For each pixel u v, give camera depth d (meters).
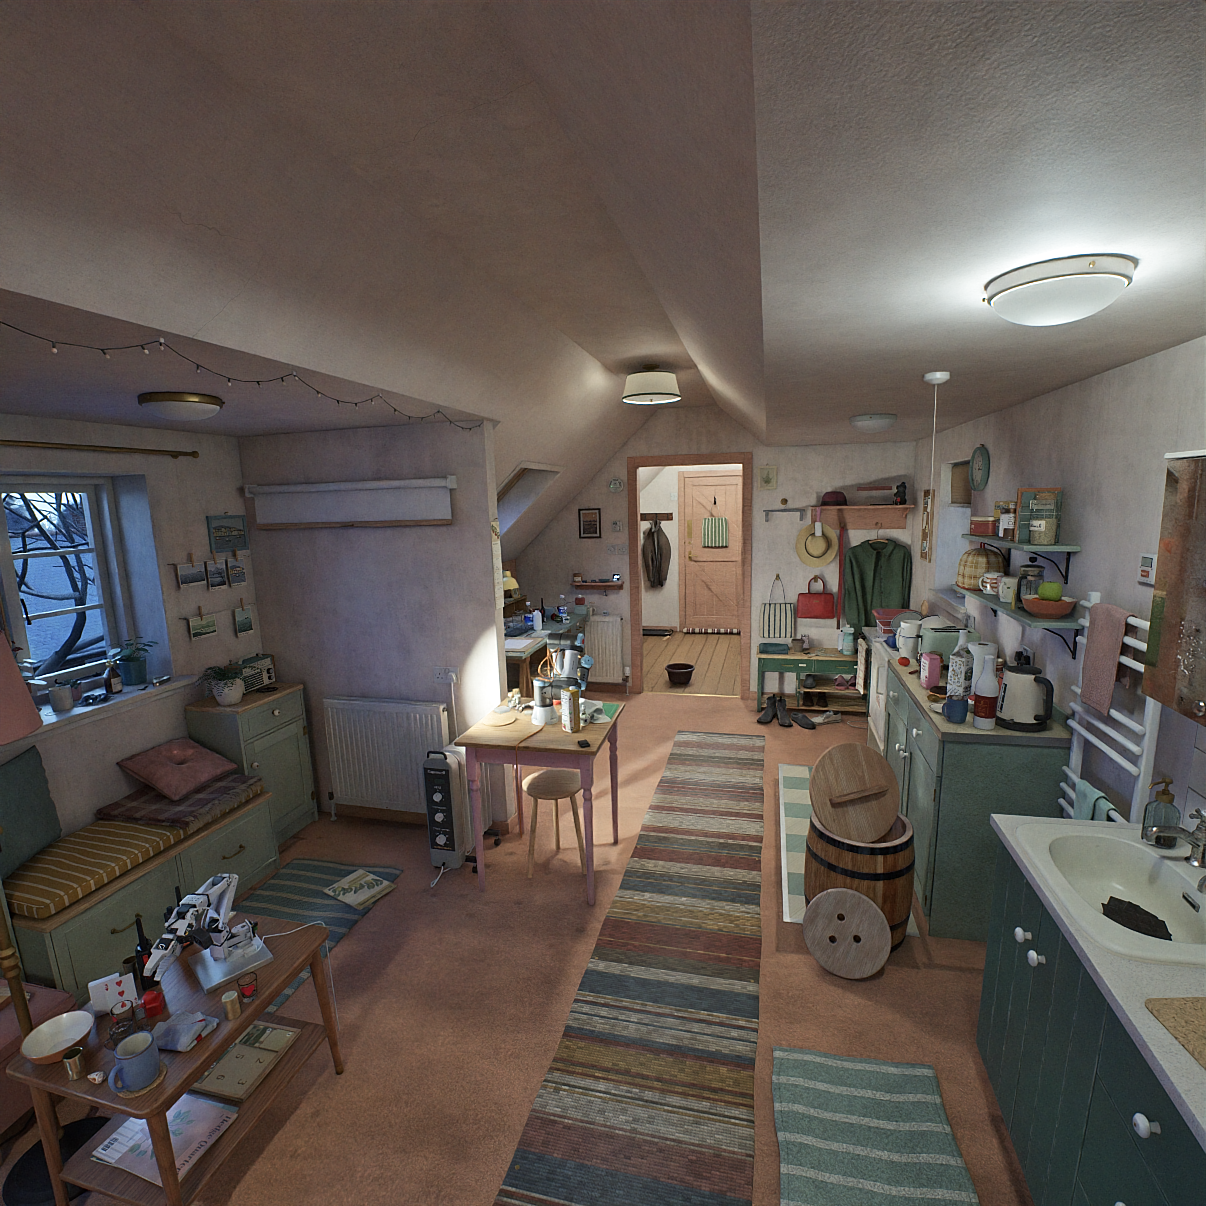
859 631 5.204
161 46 0.950
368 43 0.999
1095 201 0.852
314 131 1.237
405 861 3.176
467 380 2.559
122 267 1.184
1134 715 1.923
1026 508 2.448
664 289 2.096
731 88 0.641
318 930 1.887
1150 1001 1.090
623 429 5.051
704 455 5.333
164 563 3.002
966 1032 2.050
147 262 1.213
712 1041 2.056
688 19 0.584
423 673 3.383
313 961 1.863
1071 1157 1.273
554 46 0.893
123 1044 1.362
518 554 5.861
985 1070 1.905
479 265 2.003
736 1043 2.045
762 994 2.255
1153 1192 0.993
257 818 2.984
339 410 2.614
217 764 2.972
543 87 1.106
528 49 0.984
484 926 2.669
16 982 1.544
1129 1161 1.068
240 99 1.101
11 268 1.039
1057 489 2.430
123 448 2.692
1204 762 1.582
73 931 2.148
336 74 1.070
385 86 1.110
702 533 8.204
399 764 3.404
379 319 1.867
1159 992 1.113
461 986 2.331
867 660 4.214
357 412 2.688
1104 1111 1.161
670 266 1.688
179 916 1.579
